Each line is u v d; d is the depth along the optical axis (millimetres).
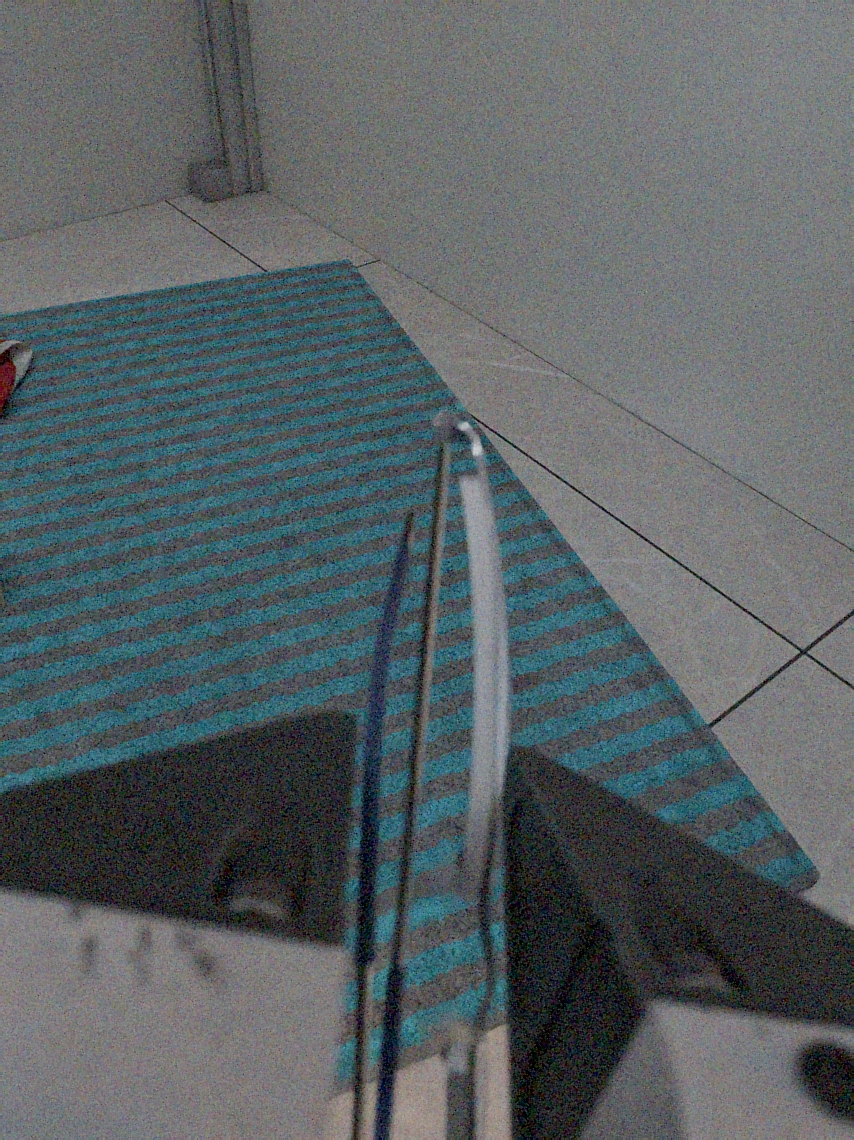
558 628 426
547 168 533
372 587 442
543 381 591
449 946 315
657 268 501
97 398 553
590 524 488
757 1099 58
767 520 496
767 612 444
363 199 695
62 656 404
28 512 474
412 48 579
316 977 59
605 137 490
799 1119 57
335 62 648
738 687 409
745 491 514
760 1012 68
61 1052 50
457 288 651
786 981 74
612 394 573
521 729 383
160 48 711
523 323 611
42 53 660
